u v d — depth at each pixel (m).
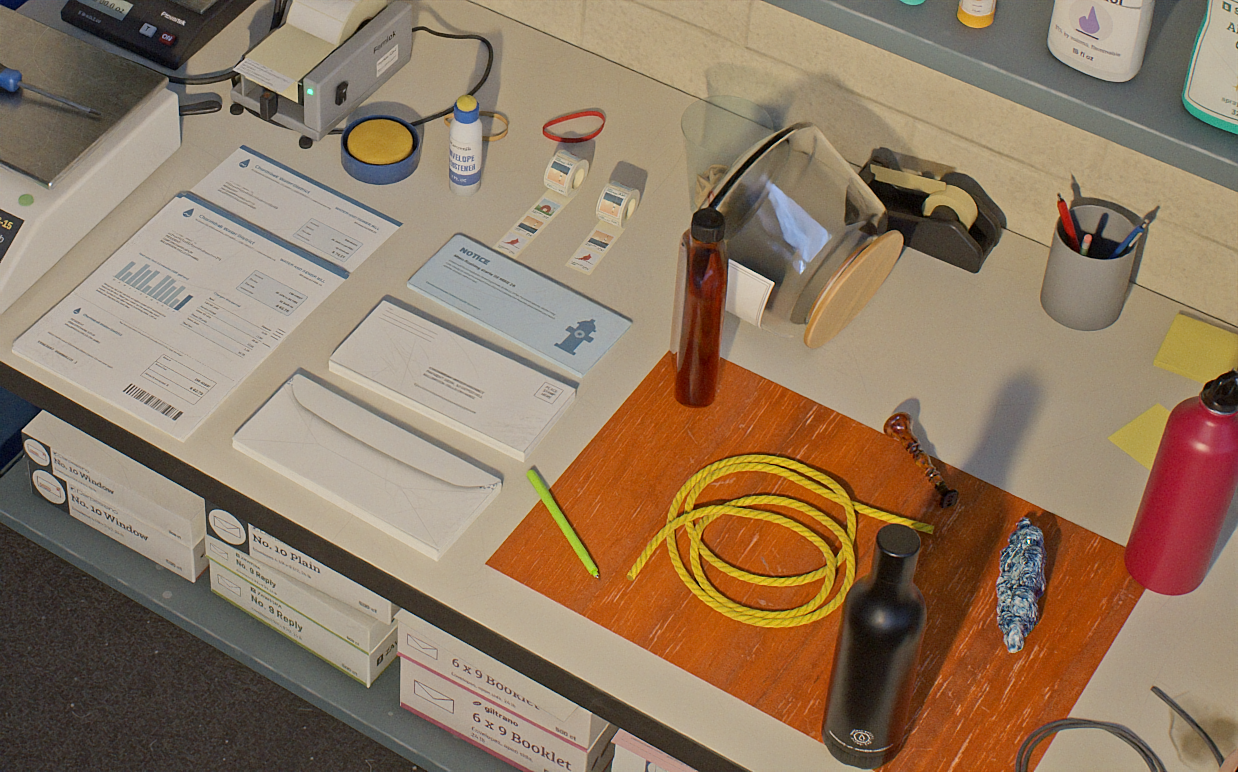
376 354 2.680
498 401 2.629
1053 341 2.706
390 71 3.017
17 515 3.290
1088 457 2.585
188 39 3.044
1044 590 2.450
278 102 2.972
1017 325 2.724
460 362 2.670
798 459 2.585
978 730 2.339
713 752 2.328
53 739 3.304
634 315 2.740
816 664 2.396
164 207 2.861
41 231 2.738
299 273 2.781
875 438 2.605
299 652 3.126
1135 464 2.577
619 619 2.438
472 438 2.612
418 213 2.861
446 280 2.771
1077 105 2.305
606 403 2.646
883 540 2.158
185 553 3.179
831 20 2.421
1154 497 2.402
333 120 2.951
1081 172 2.738
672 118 2.977
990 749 2.323
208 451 2.601
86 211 2.801
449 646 2.924
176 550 3.187
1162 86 2.316
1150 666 2.392
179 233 2.829
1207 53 2.238
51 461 3.240
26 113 2.823
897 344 2.705
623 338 2.715
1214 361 2.671
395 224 2.847
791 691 2.374
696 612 2.443
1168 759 2.314
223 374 2.670
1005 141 2.776
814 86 2.895
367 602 3.014
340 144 2.948
